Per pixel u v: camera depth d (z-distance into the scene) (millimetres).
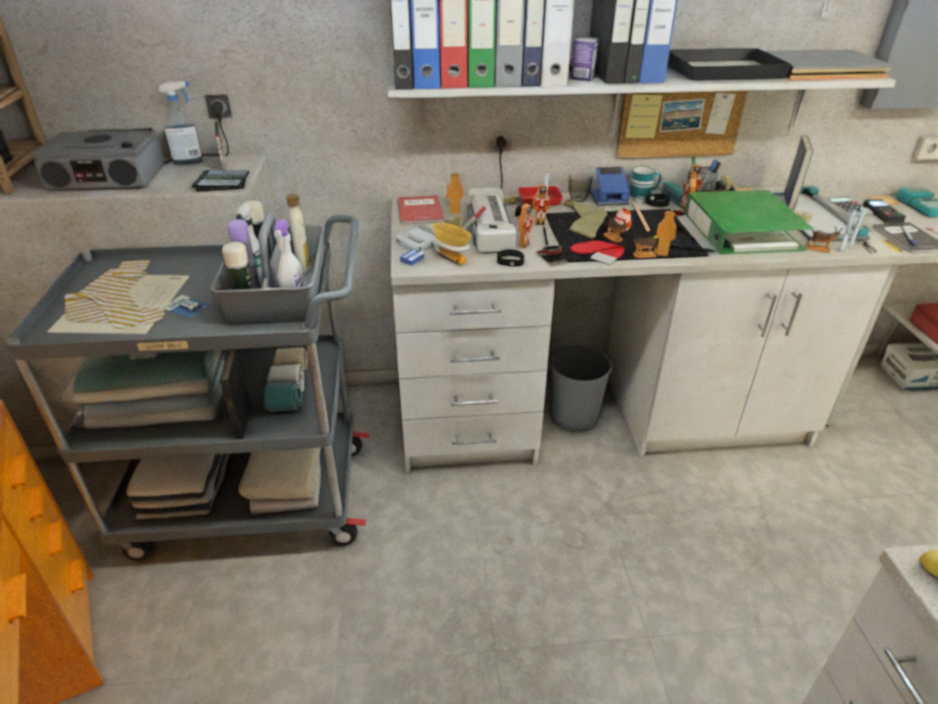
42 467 2510
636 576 2129
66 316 1777
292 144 2303
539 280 2039
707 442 2592
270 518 2129
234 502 2183
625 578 2123
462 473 2494
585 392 2541
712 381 2347
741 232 2185
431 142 2346
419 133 2318
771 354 2301
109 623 1987
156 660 1894
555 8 1846
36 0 1986
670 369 2296
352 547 2217
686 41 2231
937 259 2236
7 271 2092
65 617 1670
